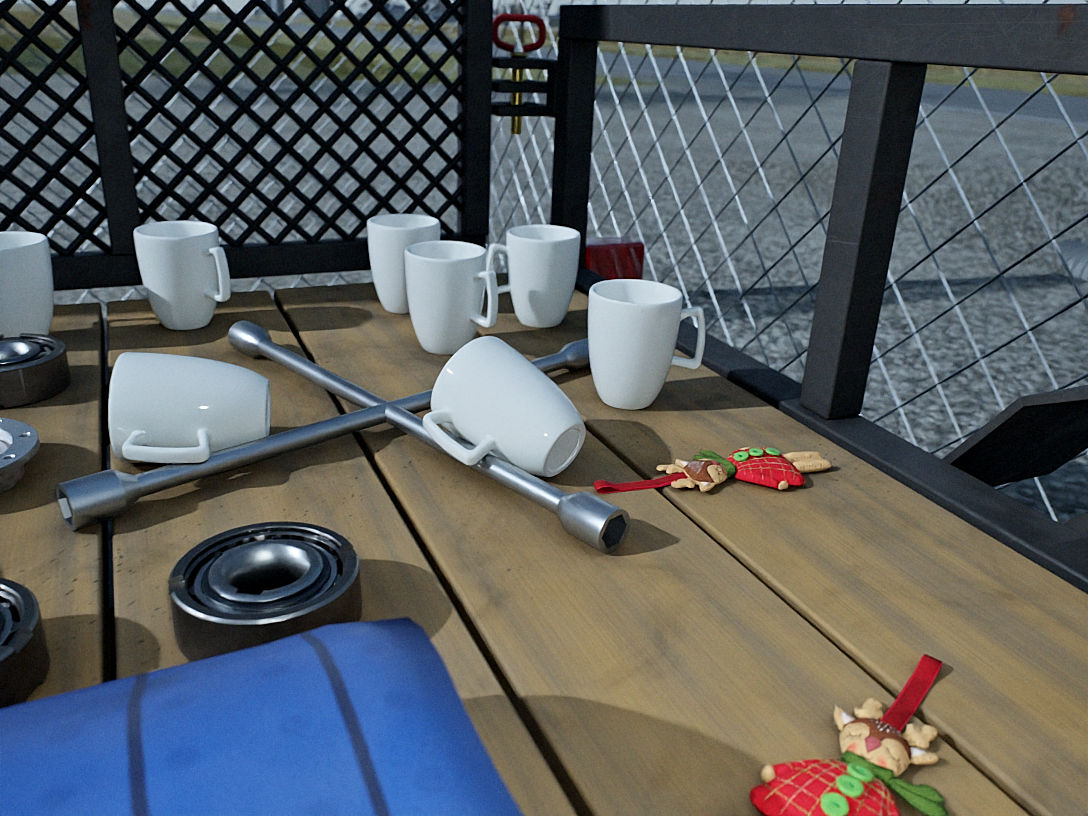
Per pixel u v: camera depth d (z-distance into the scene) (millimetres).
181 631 467
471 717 443
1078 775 424
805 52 759
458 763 281
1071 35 548
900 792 401
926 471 706
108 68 1002
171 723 285
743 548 599
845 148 730
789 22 772
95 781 263
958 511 659
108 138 1027
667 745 431
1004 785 421
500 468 645
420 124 1183
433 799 270
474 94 1182
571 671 477
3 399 750
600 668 481
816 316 786
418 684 307
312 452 703
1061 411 697
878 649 506
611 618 522
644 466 705
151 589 529
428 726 291
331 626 375
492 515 625
